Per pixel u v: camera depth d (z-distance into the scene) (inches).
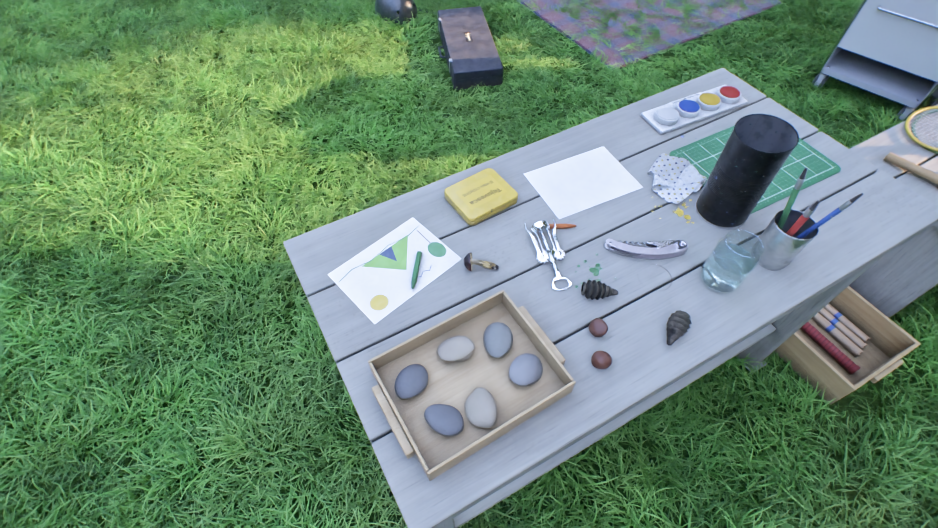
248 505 52.94
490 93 95.24
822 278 35.52
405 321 33.91
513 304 32.76
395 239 38.17
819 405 58.47
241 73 99.03
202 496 53.52
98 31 110.25
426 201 40.53
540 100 91.36
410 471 28.15
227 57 102.28
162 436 57.63
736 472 53.50
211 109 92.77
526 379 30.37
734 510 51.54
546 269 36.32
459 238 38.17
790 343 60.25
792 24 107.11
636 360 31.97
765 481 53.14
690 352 32.25
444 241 38.02
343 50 103.18
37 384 60.57
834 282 35.52
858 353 61.37
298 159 84.15
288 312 66.56
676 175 41.48
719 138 44.40
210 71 99.77
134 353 63.20
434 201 40.51
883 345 61.93
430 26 110.14
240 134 88.50
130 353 63.56
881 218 38.74
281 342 63.55
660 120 44.92
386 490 53.16
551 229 38.57
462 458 28.02
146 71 101.31
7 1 118.81
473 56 96.83
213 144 87.34
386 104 91.93
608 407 30.18
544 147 44.21
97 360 61.28
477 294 35.39
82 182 81.06
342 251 37.58
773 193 40.33
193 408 58.90
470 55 97.05
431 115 91.27
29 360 62.99
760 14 111.14
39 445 56.94
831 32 106.12
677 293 34.94
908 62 82.65
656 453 54.98
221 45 105.94
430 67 99.99
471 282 35.74
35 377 61.06
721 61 99.07
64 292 69.64
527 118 89.84
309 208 77.37
